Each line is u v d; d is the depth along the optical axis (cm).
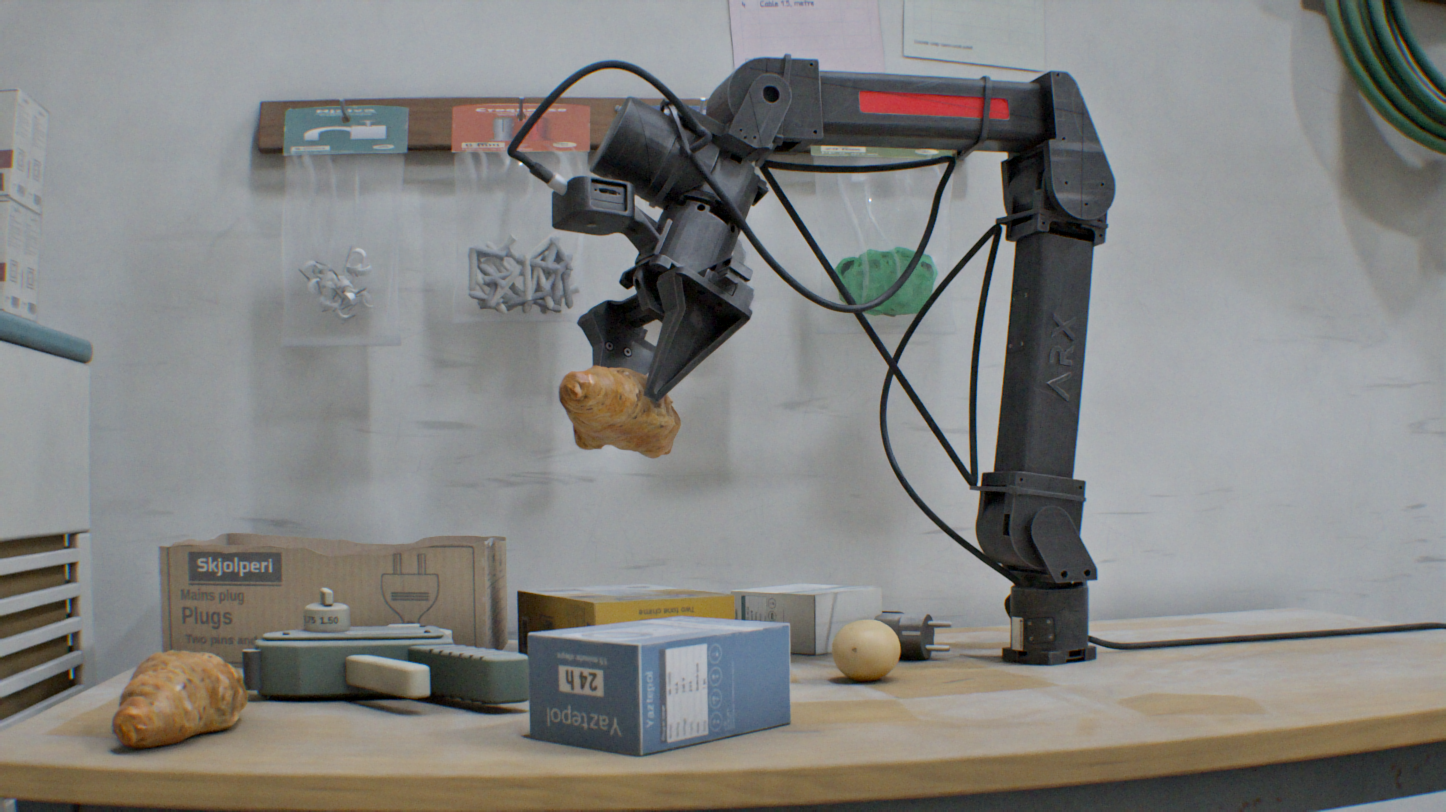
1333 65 149.0
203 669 78.1
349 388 133.0
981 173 142.4
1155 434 143.9
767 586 137.7
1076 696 92.3
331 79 133.8
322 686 92.2
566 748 77.7
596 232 101.3
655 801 71.8
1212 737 76.2
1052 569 107.0
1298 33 148.6
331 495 132.3
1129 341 143.9
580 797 71.3
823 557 138.5
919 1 142.2
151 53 131.3
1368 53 139.4
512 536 134.5
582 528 135.5
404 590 109.2
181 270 131.1
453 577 109.5
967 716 86.3
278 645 91.8
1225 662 104.7
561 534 135.2
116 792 67.9
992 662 111.2
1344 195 148.4
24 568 102.3
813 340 139.3
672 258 99.7
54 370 110.9
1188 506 144.1
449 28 135.6
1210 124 146.4
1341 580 146.4
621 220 99.0
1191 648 114.3
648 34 138.3
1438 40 151.5
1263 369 146.0
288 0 133.5
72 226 129.6
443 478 133.9
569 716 78.6
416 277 134.3
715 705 80.1
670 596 112.4
